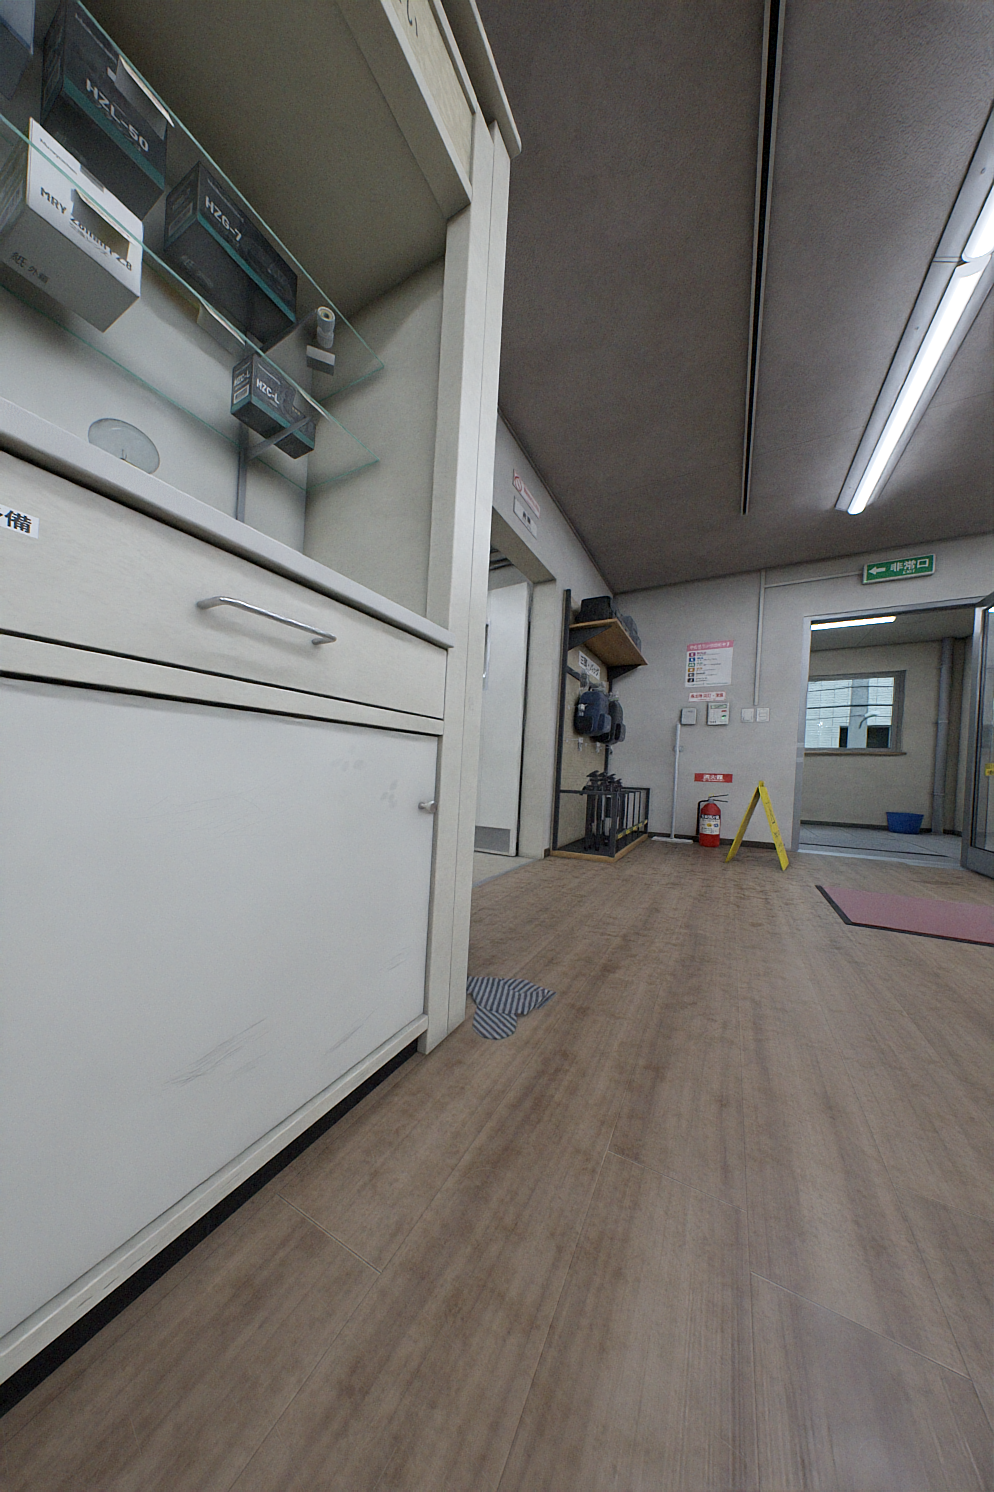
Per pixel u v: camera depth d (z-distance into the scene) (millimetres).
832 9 810
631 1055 740
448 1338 365
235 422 821
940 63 867
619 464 2019
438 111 632
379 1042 634
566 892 1731
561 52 868
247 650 424
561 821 2605
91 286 554
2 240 508
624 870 2158
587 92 918
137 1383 333
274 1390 332
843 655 4539
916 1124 609
